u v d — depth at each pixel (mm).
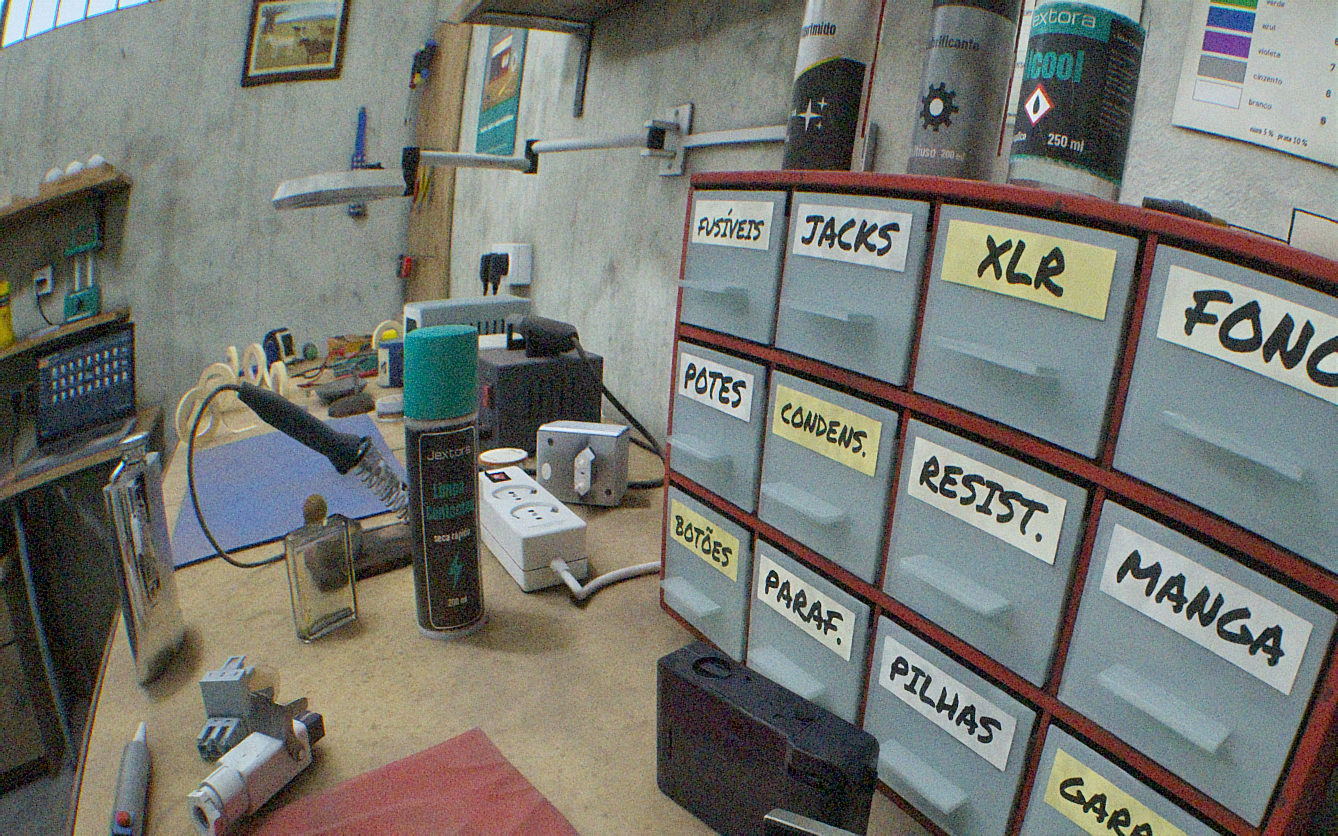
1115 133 277
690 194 411
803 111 377
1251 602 241
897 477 350
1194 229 223
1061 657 309
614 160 863
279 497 600
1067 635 304
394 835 302
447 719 383
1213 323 226
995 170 498
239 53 1067
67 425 996
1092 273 252
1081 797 311
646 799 366
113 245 1025
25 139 619
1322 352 202
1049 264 263
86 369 1005
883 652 377
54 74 602
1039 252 265
